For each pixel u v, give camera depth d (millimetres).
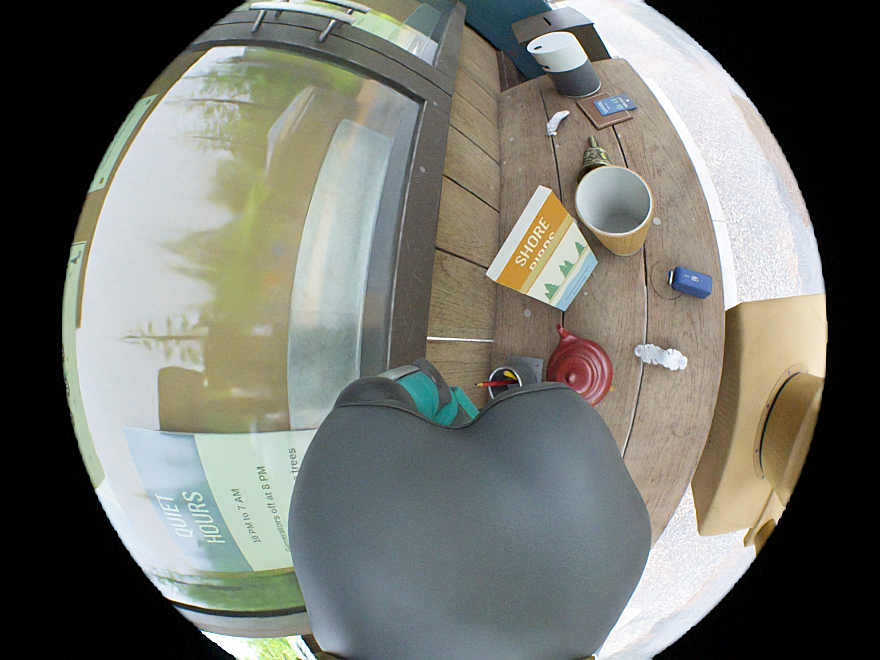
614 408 281
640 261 259
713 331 173
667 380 225
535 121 371
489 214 429
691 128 424
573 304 342
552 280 263
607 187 231
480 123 399
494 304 454
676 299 219
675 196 198
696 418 181
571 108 302
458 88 342
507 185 435
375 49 123
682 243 204
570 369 273
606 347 300
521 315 411
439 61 185
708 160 427
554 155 354
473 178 390
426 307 212
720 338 163
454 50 200
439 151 206
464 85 354
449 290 366
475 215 399
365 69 129
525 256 205
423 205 200
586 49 198
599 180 223
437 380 98
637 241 213
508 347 428
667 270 228
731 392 145
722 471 115
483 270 423
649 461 224
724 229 476
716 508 95
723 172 370
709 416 164
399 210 191
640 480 226
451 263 365
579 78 225
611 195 242
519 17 243
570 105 302
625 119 222
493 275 207
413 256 198
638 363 261
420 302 207
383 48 128
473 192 392
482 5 212
